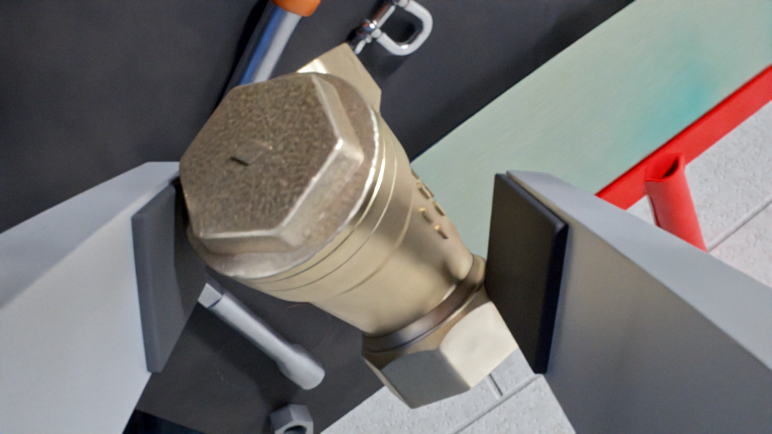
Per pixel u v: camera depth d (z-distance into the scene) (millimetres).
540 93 343
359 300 94
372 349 116
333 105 77
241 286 376
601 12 332
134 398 72
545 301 79
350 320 105
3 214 278
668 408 51
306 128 75
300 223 74
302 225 74
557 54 328
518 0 309
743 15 355
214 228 76
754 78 399
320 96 76
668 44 351
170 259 82
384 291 95
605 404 65
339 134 74
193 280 97
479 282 112
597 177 407
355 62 103
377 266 85
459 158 353
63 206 69
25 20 222
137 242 71
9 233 58
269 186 75
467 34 313
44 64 239
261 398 461
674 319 51
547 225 78
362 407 626
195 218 78
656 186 423
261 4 262
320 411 503
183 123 288
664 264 59
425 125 345
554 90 345
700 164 555
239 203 76
